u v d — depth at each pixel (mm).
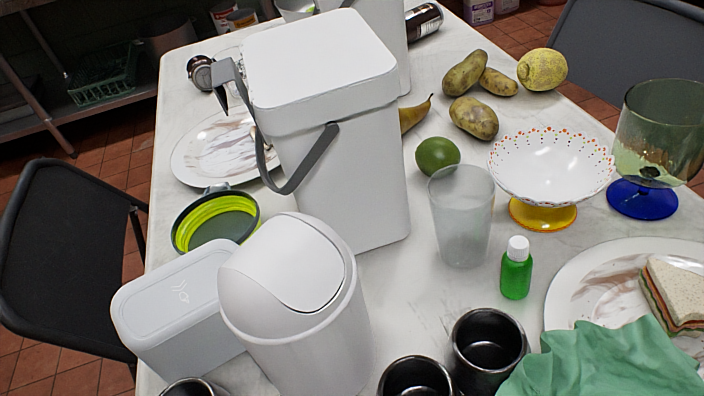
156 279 494
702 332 468
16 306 688
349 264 407
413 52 1026
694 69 868
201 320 487
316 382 434
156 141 953
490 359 485
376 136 505
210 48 1260
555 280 522
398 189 568
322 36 543
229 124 928
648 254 527
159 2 2625
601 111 1920
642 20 959
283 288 369
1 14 1912
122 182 2196
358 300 422
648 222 582
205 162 855
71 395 1408
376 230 605
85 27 2600
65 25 2566
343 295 392
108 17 2600
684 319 443
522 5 2776
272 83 480
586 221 601
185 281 496
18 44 2560
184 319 482
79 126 2703
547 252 578
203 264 504
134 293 487
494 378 416
